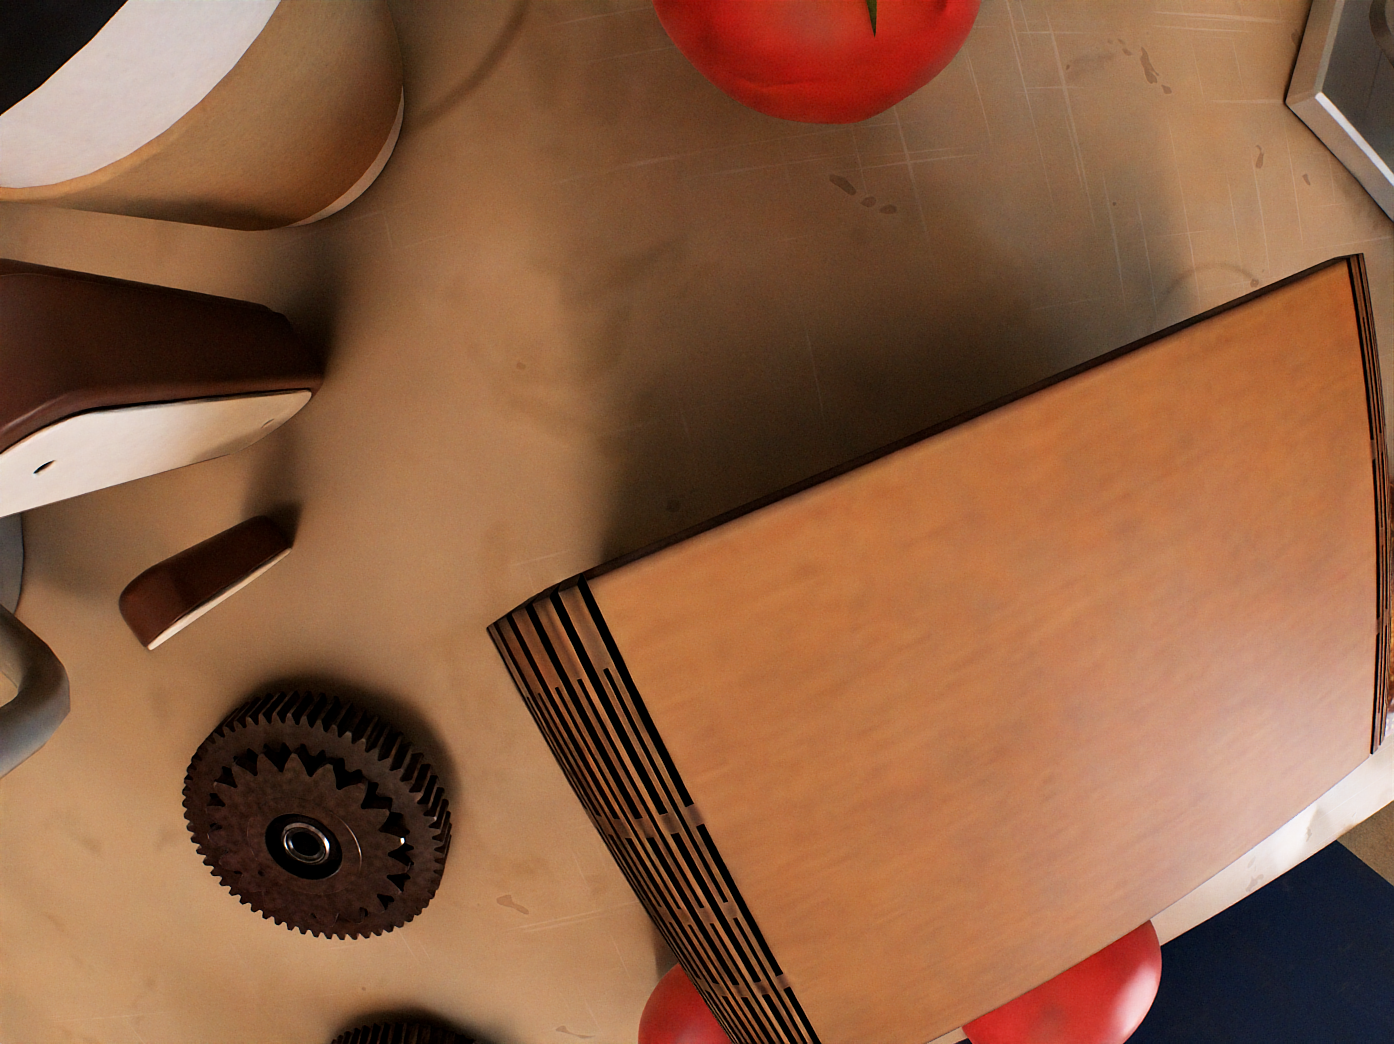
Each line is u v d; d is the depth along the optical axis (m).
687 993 0.137
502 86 0.123
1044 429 0.072
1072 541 0.076
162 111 0.051
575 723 0.073
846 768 0.076
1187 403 0.075
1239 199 0.153
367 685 0.142
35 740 0.092
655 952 0.168
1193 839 0.091
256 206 0.087
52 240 0.112
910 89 0.107
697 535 0.068
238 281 0.122
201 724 0.138
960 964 0.087
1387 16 0.131
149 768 0.137
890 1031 0.088
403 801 0.132
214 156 0.064
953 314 0.146
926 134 0.138
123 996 0.148
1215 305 0.157
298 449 0.131
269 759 0.123
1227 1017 0.252
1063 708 0.080
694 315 0.138
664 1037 0.133
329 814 0.126
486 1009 0.165
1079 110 0.141
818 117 0.111
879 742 0.076
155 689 0.134
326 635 0.139
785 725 0.074
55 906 0.139
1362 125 0.141
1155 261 0.152
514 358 0.134
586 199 0.130
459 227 0.127
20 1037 0.145
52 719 0.097
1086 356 0.154
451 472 0.137
